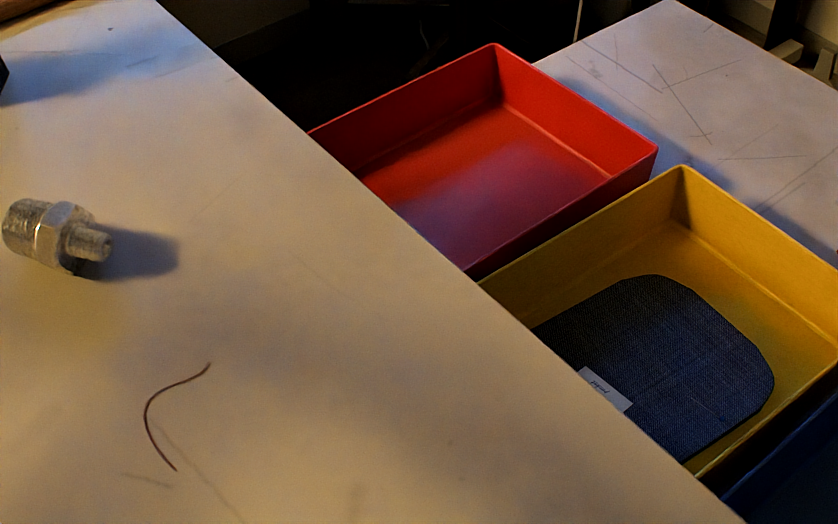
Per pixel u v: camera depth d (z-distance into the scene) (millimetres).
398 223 445
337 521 339
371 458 357
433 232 812
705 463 650
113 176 472
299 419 370
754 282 765
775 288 752
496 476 351
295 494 347
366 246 435
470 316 405
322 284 419
